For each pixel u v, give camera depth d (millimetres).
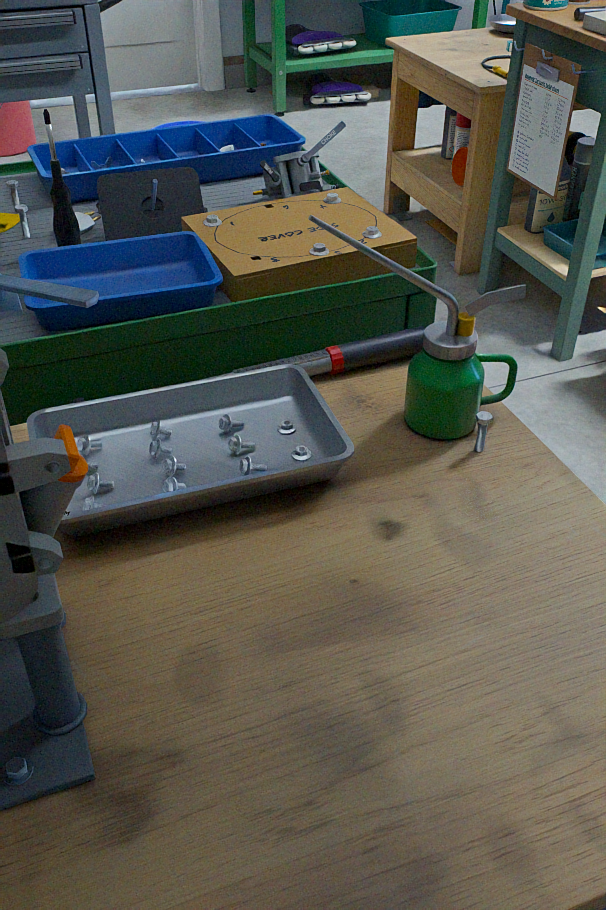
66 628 612
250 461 718
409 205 3182
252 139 1179
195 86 4447
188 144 1224
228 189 1130
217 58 4319
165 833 495
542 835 494
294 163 1066
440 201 2794
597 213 2132
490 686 573
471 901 465
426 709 559
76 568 658
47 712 531
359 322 935
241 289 874
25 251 984
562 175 2415
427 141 3803
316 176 1069
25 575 452
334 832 495
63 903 465
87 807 507
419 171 2882
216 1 4167
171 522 698
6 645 593
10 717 548
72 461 447
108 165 1173
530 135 2230
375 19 4187
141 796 512
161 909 462
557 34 2111
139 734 545
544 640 604
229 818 502
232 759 531
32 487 422
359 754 534
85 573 654
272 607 627
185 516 704
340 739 542
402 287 924
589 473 2010
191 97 4313
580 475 2004
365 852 486
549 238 2407
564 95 2074
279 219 972
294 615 621
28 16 1957
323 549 674
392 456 765
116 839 492
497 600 633
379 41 4231
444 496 723
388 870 478
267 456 749
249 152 1137
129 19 4173
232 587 643
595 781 520
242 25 4286
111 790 515
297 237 934
